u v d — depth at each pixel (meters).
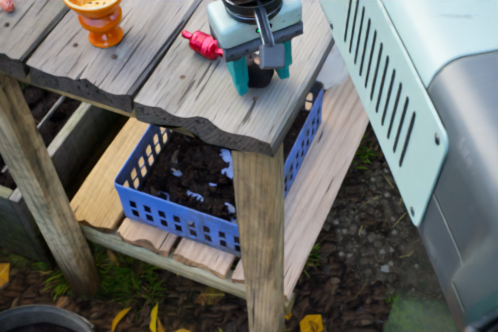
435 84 0.237
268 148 0.843
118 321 1.592
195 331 1.575
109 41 0.933
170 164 1.538
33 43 0.952
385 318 1.576
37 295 1.642
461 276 0.222
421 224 0.266
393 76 0.264
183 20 0.970
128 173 1.436
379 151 1.856
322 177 1.515
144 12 0.977
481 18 0.247
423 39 0.245
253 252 1.119
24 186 1.295
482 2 0.252
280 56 0.704
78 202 1.502
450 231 0.240
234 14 0.748
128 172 1.434
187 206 1.469
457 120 0.226
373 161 1.838
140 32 0.954
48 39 0.953
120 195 1.408
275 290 1.220
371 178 1.805
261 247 1.096
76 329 1.353
